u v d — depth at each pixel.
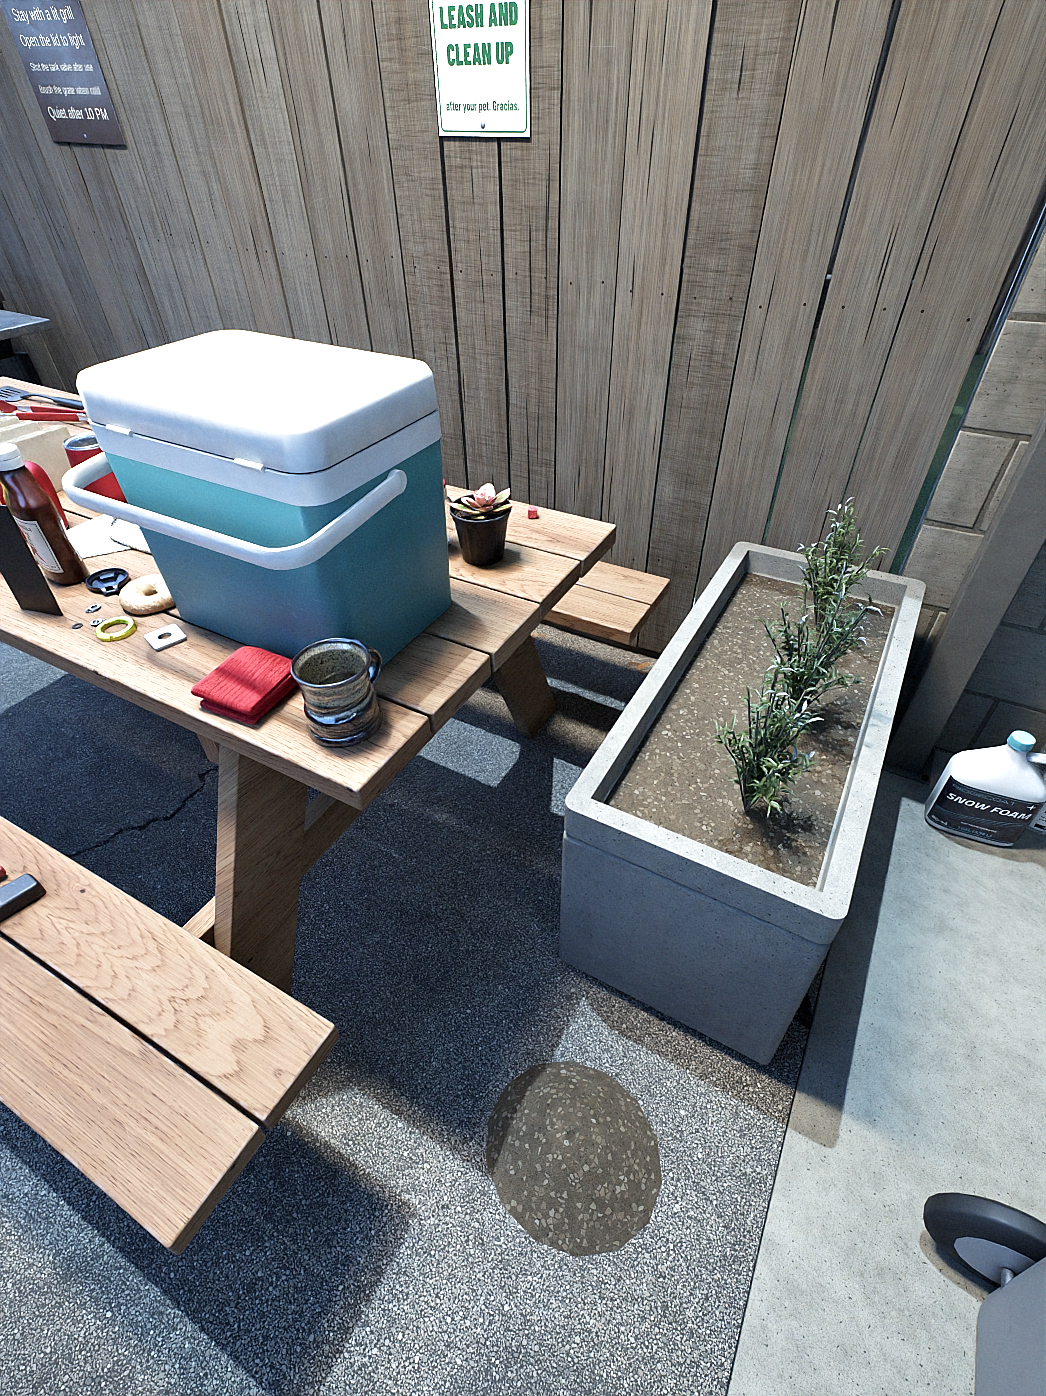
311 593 0.824
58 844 1.653
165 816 1.711
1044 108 1.117
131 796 1.762
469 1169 1.142
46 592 1.016
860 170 1.260
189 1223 0.748
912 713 1.682
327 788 0.803
